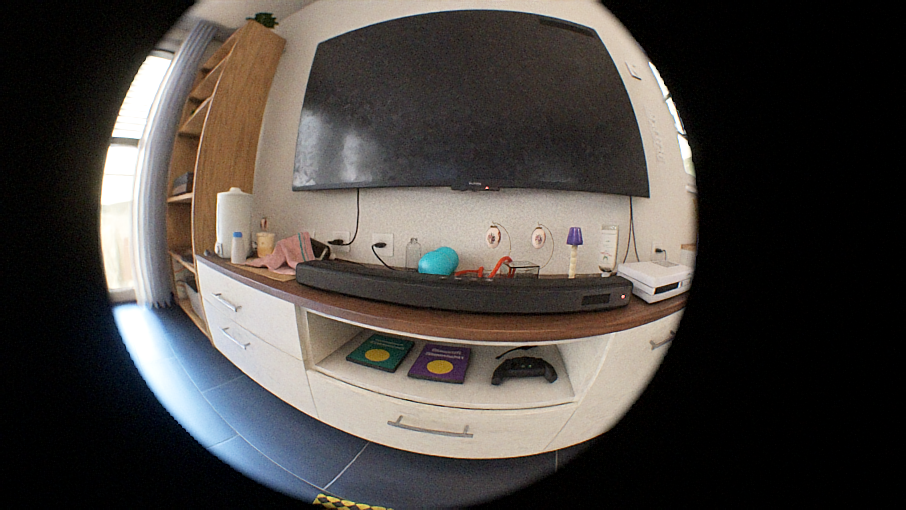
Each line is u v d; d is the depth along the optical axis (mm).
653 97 380
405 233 858
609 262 478
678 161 351
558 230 665
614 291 292
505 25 613
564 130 580
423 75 747
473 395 390
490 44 648
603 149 524
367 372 499
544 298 354
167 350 537
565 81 556
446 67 716
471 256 776
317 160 906
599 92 500
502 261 530
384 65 802
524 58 606
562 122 581
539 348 541
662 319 176
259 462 231
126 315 487
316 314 534
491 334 337
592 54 475
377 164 811
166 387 296
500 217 741
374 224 901
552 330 298
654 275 249
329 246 976
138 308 679
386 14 882
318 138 907
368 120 824
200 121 998
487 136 679
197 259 719
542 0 561
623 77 466
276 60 1100
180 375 439
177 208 1152
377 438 424
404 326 391
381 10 893
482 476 259
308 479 234
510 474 228
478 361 536
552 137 599
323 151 896
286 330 506
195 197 785
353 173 845
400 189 863
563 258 656
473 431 336
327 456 366
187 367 524
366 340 653
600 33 456
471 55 679
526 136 633
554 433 254
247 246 818
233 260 681
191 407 303
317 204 998
